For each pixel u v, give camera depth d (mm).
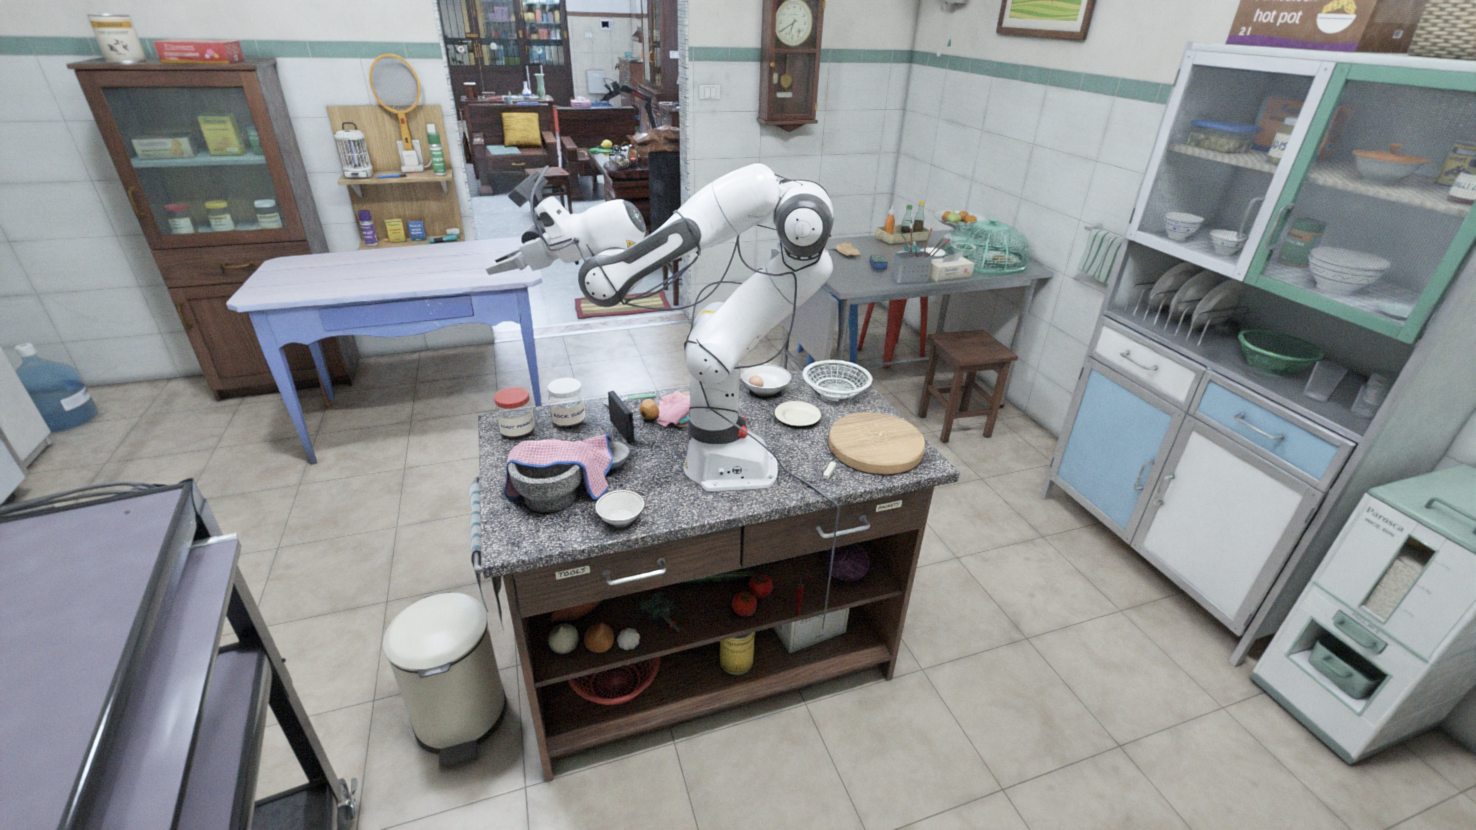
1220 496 2129
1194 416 2167
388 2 3087
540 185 1354
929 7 3786
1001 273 3115
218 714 1205
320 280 2773
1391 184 1718
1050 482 2860
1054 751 1915
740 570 1909
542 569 1409
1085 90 2881
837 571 1876
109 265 3229
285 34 3024
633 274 1288
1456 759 1932
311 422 3236
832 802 1772
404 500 2764
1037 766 1875
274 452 3020
